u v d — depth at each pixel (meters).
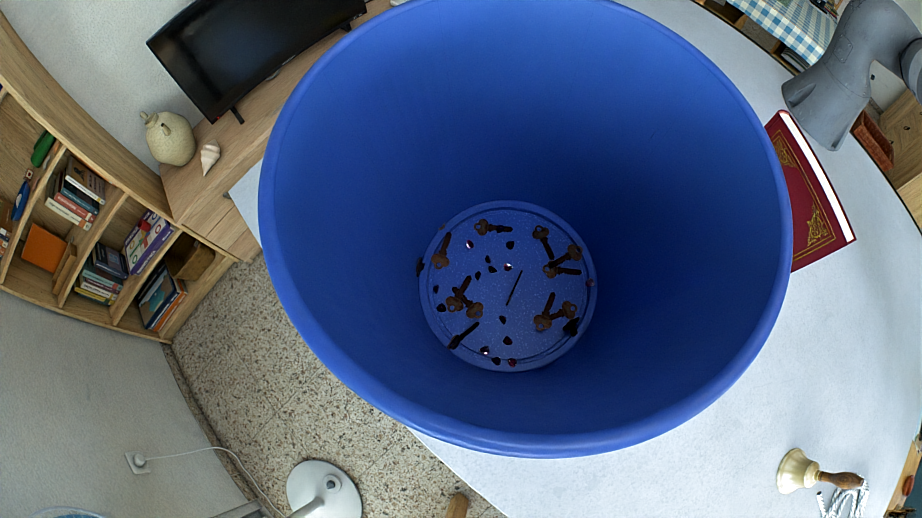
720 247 0.212
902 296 0.457
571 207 0.449
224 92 0.849
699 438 0.392
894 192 0.567
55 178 0.449
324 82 0.183
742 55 0.676
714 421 0.399
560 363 0.383
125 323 0.887
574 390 0.220
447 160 0.372
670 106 0.242
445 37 0.237
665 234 0.296
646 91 0.252
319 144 0.198
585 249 0.469
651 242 0.321
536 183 0.444
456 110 0.315
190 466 0.783
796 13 0.987
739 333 0.142
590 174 0.379
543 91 0.308
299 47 0.968
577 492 0.374
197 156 0.905
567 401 0.189
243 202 0.502
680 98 0.229
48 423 0.282
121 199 0.645
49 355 0.404
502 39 0.254
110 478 0.409
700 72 0.200
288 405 1.119
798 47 0.989
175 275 1.041
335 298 0.174
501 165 0.416
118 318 0.816
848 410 0.385
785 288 0.137
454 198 0.442
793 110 0.603
